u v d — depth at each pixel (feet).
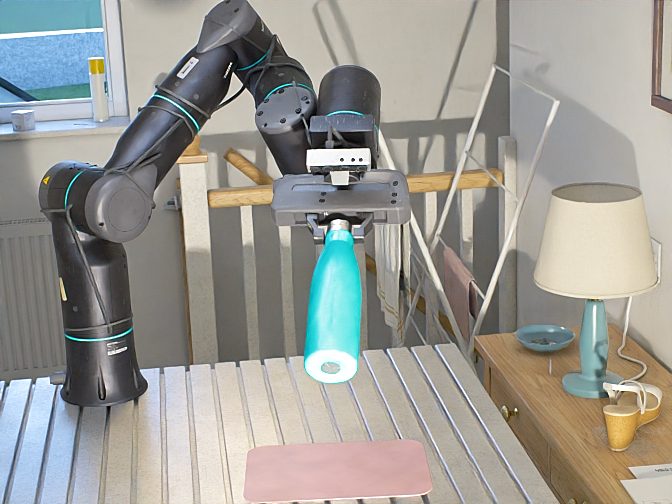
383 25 15.032
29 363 15.111
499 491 6.500
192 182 11.832
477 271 16.031
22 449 7.196
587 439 7.861
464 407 7.523
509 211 12.388
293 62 7.598
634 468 7.452
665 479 7.269
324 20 14.910
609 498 7.124
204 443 7.182
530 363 9.089
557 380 8.772
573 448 7.747
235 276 15.560
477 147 15.604
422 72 15.253
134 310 15.476
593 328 8.454
